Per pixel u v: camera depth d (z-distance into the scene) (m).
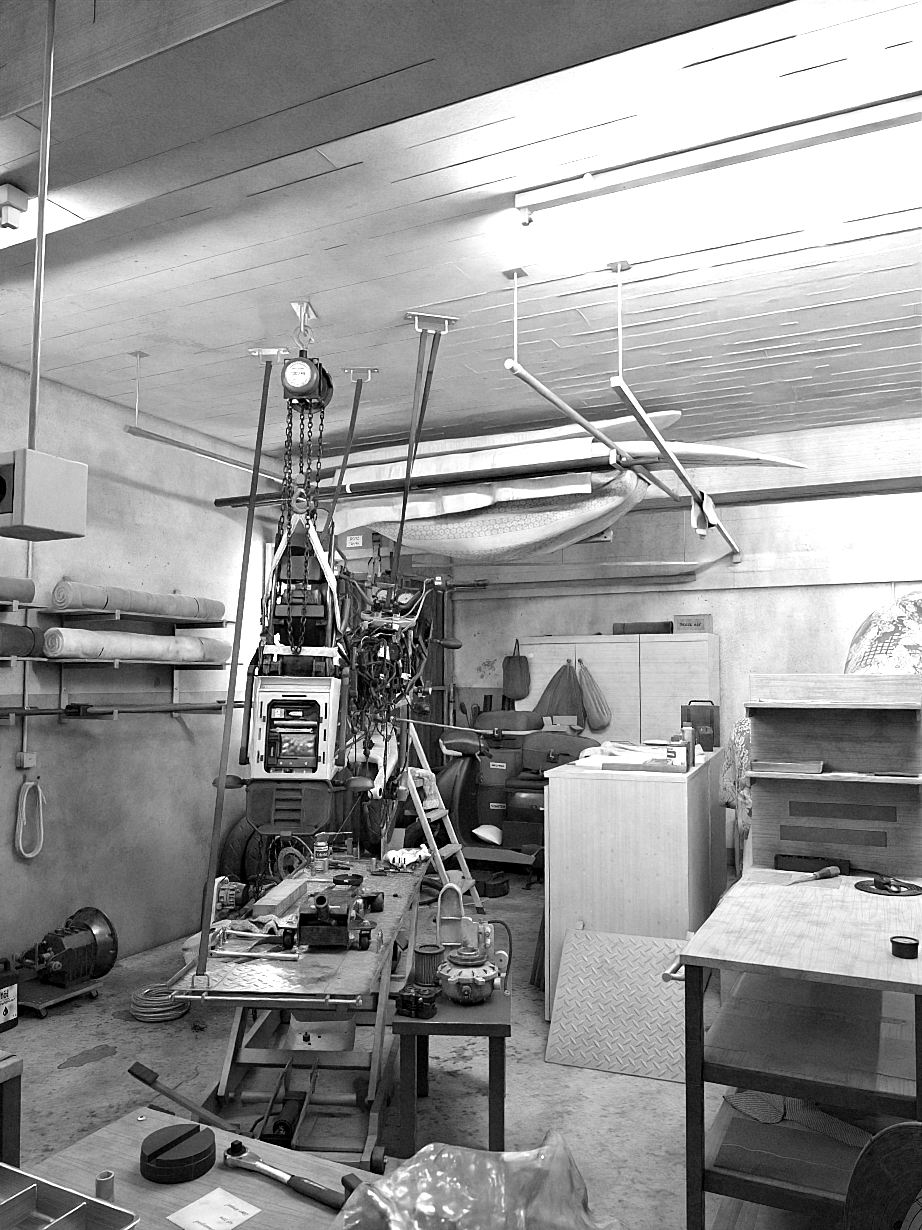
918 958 1.962
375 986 3.933
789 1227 2.089
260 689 3.292
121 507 4.725
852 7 1.908
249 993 2.616
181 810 5.058
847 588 6.731
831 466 5.131
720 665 7.111
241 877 5.272
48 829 4.265
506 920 5.424
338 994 2.584
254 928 3.143
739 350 3.949
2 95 1.781
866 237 2.924
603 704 6.898
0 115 1.779
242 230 2.891
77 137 1.844
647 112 2.279
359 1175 1.104
